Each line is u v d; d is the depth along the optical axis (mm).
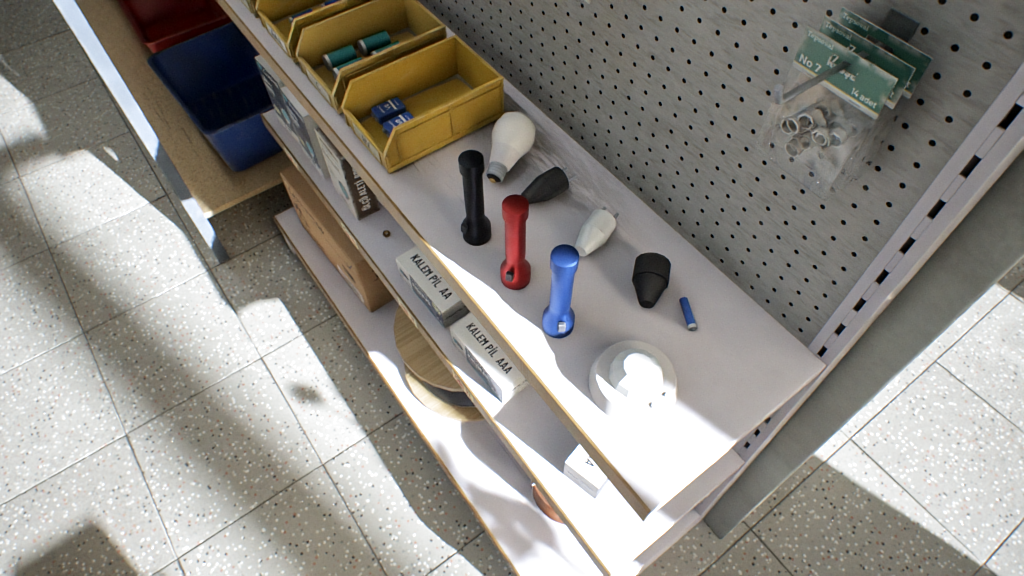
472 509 1285
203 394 1577
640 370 700
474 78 998
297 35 1033
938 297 645
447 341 1146
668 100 775
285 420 1538
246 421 1537
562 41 893
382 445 1503
